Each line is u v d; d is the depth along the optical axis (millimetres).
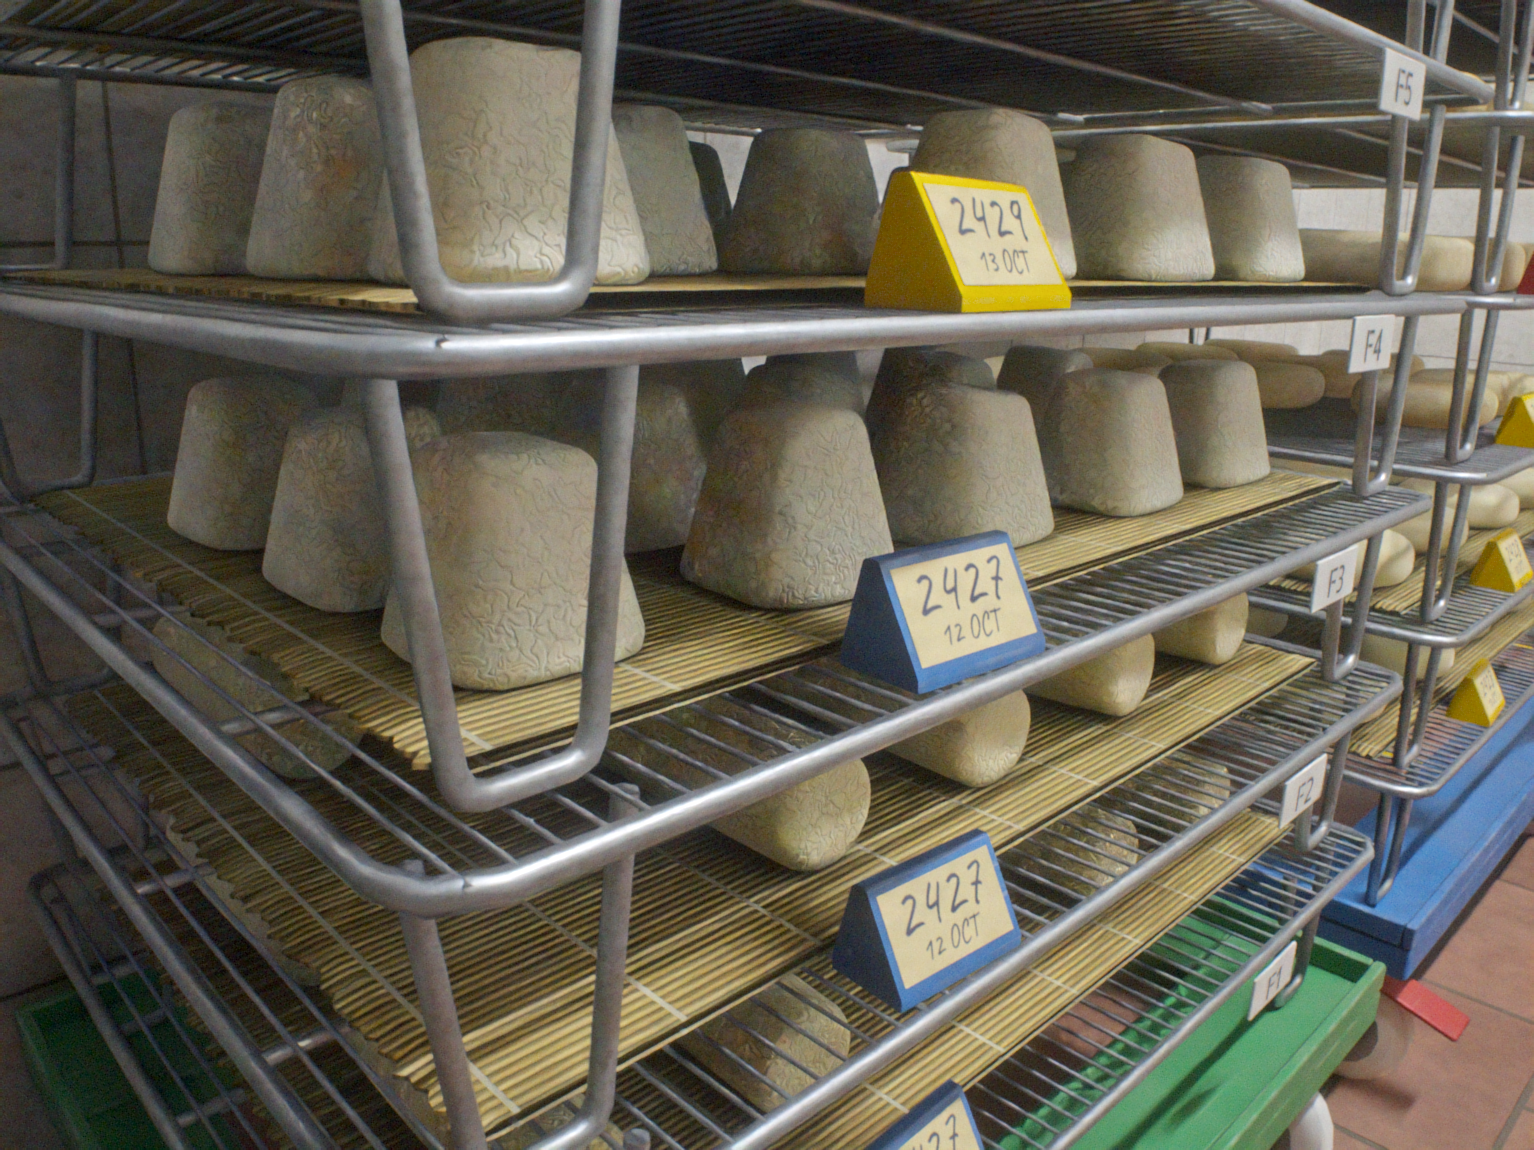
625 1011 354
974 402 463
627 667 338
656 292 402
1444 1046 891
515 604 315
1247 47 491
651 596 407
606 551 266
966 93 667
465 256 284
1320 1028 658
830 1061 462
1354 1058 838
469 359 204
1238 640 662
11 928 684
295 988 368
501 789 258
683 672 335
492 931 394
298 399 472
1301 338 1835
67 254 560
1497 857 914
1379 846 795
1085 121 753
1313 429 882
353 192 353
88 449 585
